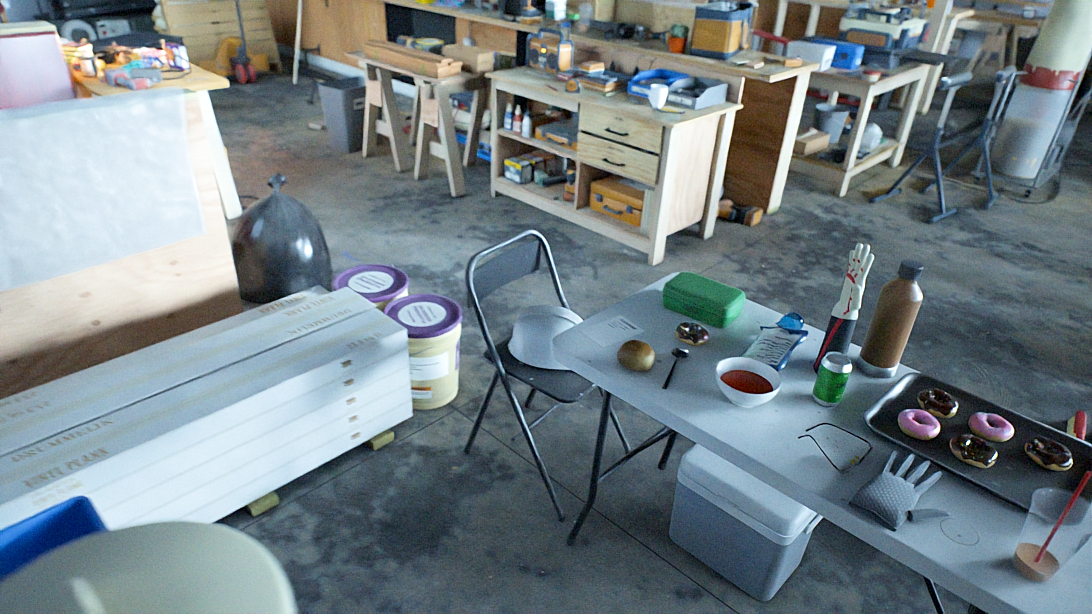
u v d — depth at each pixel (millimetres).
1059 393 2988
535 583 2056
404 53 4444
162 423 1957
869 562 2172
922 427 1530
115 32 8117
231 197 4164
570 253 3966
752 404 1584
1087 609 1185
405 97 6781
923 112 6986
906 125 5364
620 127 3684
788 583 2092
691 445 2606
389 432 2544
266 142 5437
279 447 2228
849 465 1469
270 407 2141
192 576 728
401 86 6838
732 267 3897
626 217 4006
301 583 2023
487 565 2104
